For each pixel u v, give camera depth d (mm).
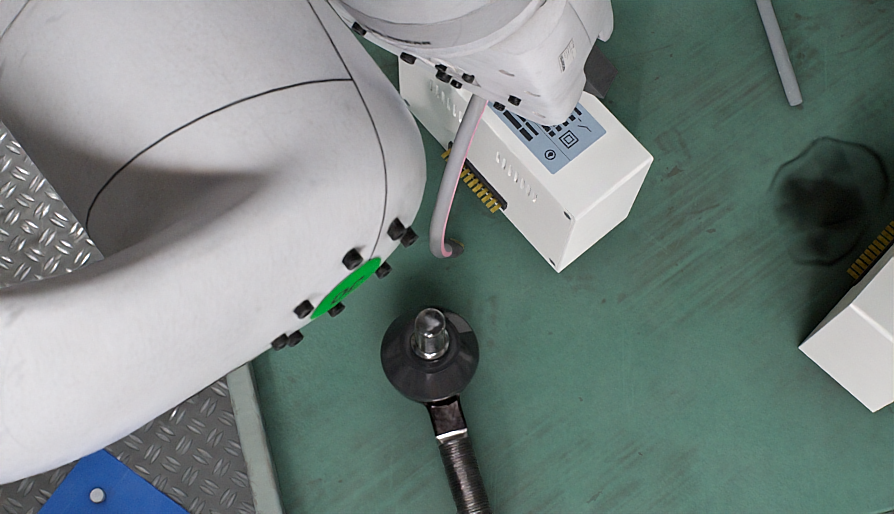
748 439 687
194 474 1589
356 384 693
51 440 226
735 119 746
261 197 234
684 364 699
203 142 243
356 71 261
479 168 706
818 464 683
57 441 227
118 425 239
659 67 756
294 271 244
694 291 713
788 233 724
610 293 712
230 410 1616
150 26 247
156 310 218
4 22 255
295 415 687
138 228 251
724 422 689
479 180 714
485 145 669
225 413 1614
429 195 729
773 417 691
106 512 1561
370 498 674
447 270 715
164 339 224
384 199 258
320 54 256
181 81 245
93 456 1582
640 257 719
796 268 718
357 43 273
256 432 662
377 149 254
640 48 760
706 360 700
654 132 743
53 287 208
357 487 676
